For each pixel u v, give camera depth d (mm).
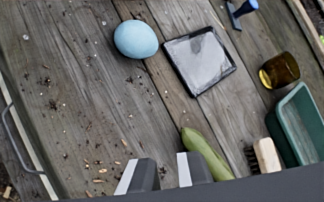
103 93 467
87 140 419
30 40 418
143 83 526
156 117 516
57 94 417
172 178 490
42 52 424
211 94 632
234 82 704
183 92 581
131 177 91
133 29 476
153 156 483
